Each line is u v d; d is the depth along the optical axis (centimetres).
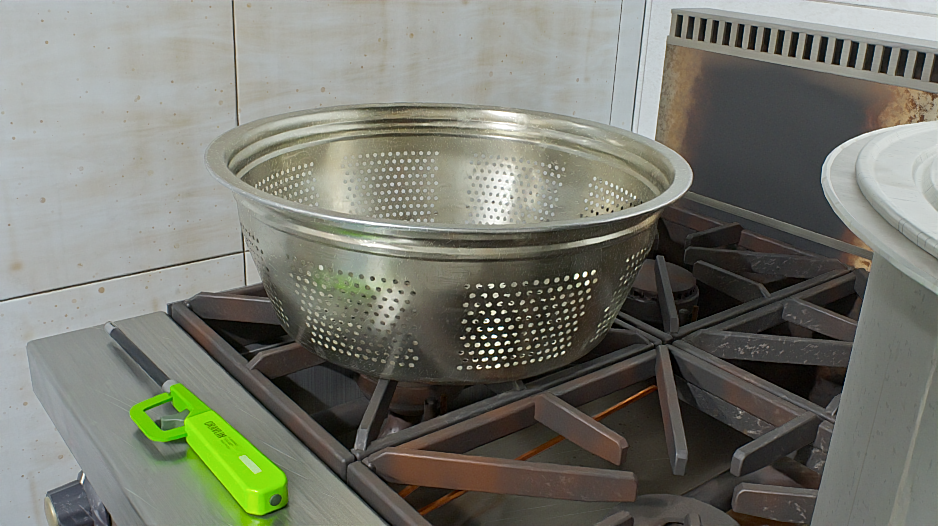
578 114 130.1
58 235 88.7
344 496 54.5
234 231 101.1
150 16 87.6
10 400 90.7
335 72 102.8
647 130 136.2
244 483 52.1
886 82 88.4
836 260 93.6
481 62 115.8
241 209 65.8
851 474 34.6
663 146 76.8
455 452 61.3
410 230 54.2
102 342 71.6
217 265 101.0
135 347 68.2
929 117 85.7
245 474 52.9
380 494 54.0
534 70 122.0
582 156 84.2
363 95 106.1
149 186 93.1
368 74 105.7
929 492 28.7
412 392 73.7
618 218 57.7
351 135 86.1
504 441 97.7
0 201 84.2
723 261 94.9
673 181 67.0
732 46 101.8
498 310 59.5
